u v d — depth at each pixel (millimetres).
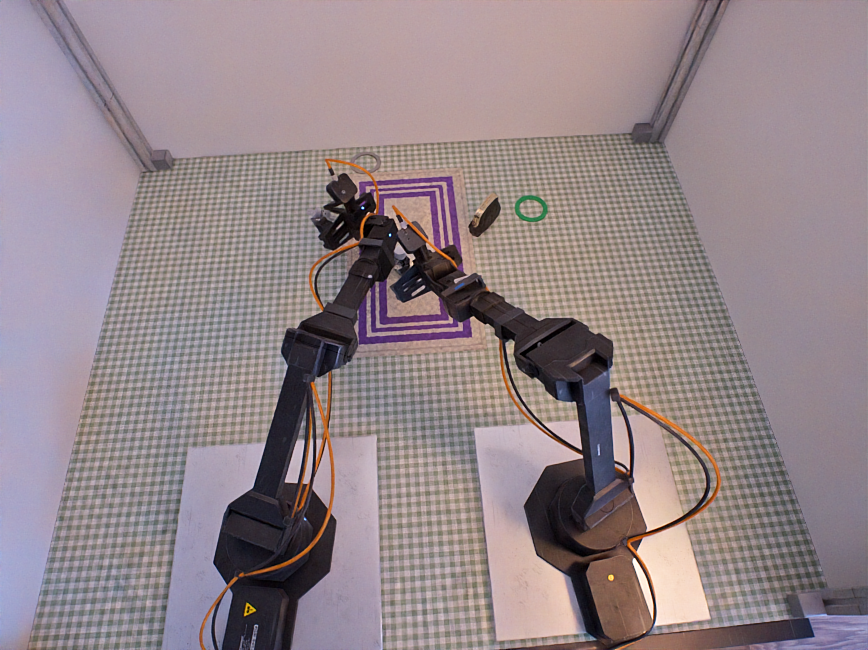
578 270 1236
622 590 866
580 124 1408
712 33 1155
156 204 1331
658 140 1427
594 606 863
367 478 1005
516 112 1359
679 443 1045
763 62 1004
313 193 1346
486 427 1051
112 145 1253
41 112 1007
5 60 917
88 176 1150
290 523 813
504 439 1040
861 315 819
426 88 1277
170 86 1216
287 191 1349
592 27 1168
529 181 1364
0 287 881
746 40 1049
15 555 870
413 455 1035
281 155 1408
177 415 1073
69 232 1074
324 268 1239
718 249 1206
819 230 895
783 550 951
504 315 813
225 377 1112
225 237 1282
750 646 1585
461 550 954
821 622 1613
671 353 1136
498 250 1263
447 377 1111
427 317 1173
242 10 1077
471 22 1139
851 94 806
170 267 1241
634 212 1317
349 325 913
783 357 1009
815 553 948
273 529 830
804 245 933
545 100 1332
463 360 1130
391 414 1074
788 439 1008
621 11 1139
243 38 1130
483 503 983
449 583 929
